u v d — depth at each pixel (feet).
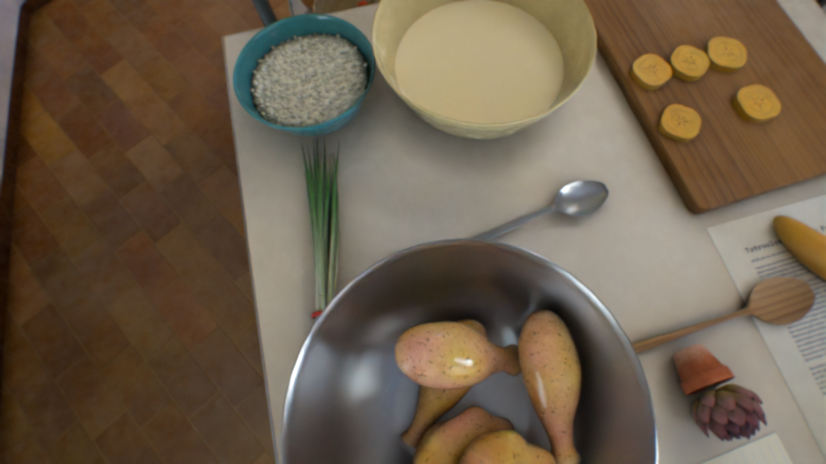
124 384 3.682
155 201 4.281
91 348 3.788
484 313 1.265
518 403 1.237
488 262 1.141
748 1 1.707
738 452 1.201
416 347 0.942
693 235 1.428
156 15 5.132
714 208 1.422
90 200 4.295
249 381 3.690
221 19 5.103
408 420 1.223
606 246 1.416
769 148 1.474
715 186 1.425
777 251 1.405
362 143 1.555
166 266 4.047
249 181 1.505
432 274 1.175
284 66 1.501
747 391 1.102
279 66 1.501
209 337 3.817
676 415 1.237
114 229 4.179
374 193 1.486
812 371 1.275
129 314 3.892
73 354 3.771
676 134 1.460
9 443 3.521
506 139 1.558
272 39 1.516
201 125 4.588
